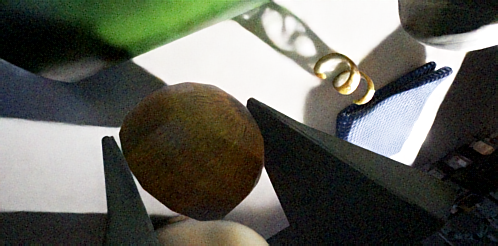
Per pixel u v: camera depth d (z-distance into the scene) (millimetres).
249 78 105
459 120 3121
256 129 75
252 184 73
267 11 86
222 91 75
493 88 2791
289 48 102
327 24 102
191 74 92
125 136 64
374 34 118
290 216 100
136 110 69
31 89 73
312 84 125
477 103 2935
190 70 90
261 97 116
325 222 85
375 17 110
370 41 120
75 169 100
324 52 112
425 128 246
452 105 2627
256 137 73
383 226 67
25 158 88
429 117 229
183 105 62
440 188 66
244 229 146
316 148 75
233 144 63
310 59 112
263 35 93
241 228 145
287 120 83
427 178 68
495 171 3374
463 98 2615
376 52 128
